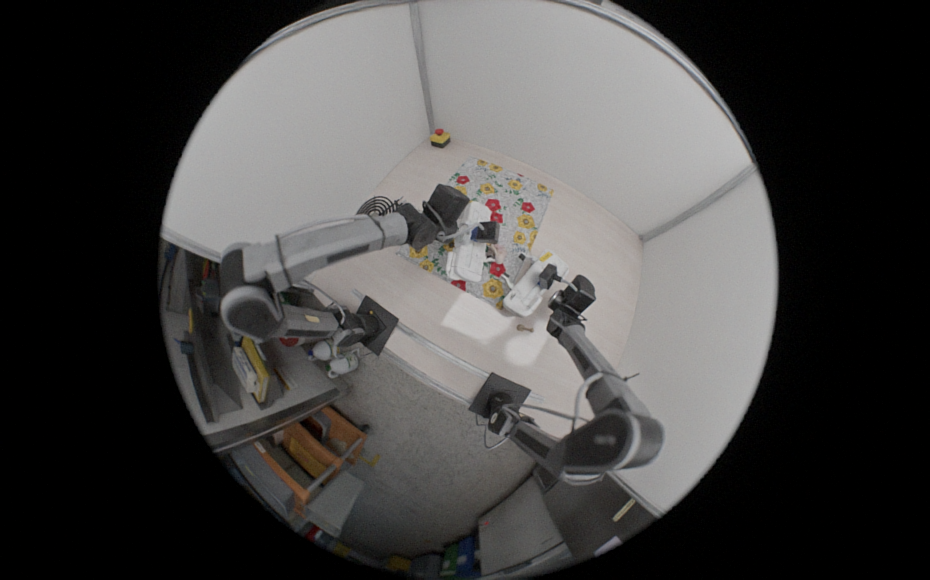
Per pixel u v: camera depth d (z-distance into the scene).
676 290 0.319
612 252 0.553
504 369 0.463
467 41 0.230
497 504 0.733
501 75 0.329
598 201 0.597
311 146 0.282
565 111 0.355
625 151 0.342
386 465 0.866
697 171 0.173
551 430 0.402
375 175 0.580
